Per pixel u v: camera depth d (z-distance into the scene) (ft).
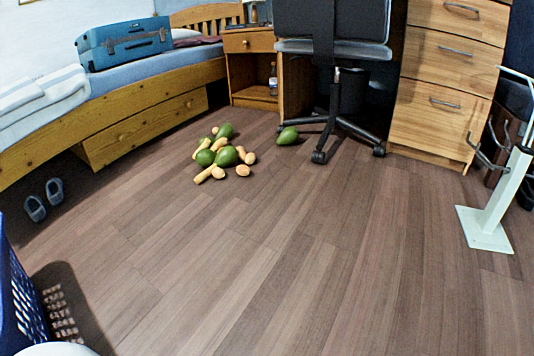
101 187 2.888
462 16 1.792
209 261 1.912
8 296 0.801
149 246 2.042
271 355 1.276
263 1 4.355
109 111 3.001
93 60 2.844
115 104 3.058
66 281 1.629
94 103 2.746
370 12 1.873
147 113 3.646
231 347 1.323
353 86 3.726
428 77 2.407
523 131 1.837
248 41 4.196
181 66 4.077
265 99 4.778
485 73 1.938
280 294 1.644
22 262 1.710
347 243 1.999
